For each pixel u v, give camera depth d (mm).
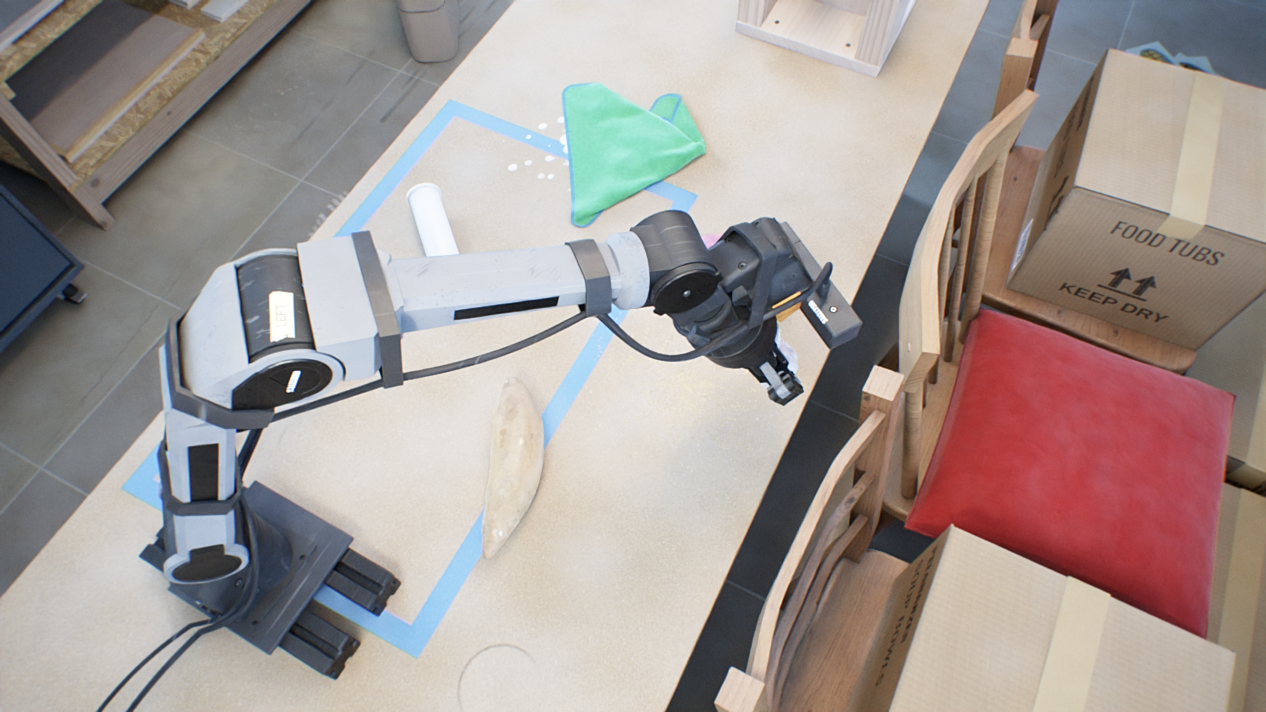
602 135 1146
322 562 820
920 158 2245
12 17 1808
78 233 2157
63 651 827
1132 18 2499
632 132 1132
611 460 918
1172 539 1154
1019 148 1660
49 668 819
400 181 1114
